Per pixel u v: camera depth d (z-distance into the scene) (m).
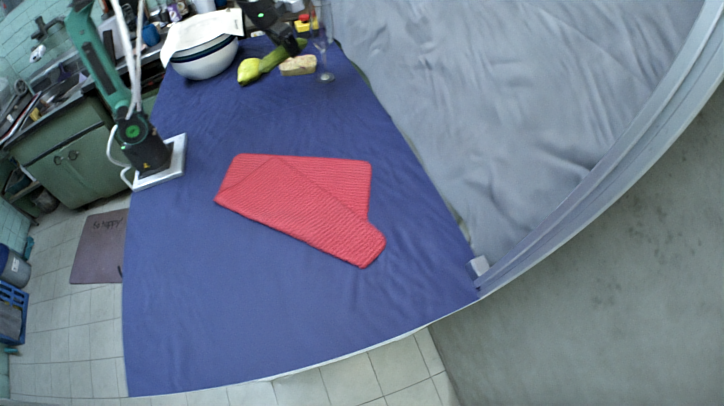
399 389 0.918
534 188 0.275
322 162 0.532
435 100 0.431
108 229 1.284
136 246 0.428
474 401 0.713
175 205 0.480
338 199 0.484
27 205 1.222
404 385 0.926
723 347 0.083
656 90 0.095
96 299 1.047
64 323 0.938
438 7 0.330
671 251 0.161
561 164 0.228
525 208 0.296
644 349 0.188
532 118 0.256
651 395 0.163
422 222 0.462
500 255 0.369
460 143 0.393
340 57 0.779
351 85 0.687
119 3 0.872
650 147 0.112
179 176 0.518
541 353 0.394
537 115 0.247
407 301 0.388
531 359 0.425
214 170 0.528
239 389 0.901
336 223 0.454
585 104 0.182
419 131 0.525
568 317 0.326
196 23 0.622
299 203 0.476
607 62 0.146
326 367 0.970
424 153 0.524
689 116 0.078
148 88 1.053
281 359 0.340
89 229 1.279
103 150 1.076
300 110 0.629
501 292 0.500
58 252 1.176
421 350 1.003
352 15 0.637
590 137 0.186
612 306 0.244
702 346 0.109
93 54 0.283
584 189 0.177
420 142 0.532
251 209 0.463
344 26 0.711
